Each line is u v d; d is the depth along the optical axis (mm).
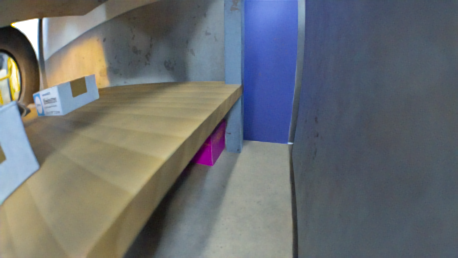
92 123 185
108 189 85
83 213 64
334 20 123
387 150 59
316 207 155
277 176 375
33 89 550
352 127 101
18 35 294
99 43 485
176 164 134
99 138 146
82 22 450
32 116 265
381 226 51
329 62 151
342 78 119
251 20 376
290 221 263
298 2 331
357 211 77
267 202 307
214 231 250
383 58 60
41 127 181
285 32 373
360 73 88
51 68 615
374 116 73
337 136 128
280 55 402
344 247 78
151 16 415
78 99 271
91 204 71
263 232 247
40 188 68
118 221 70
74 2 235
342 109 120
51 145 127
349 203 89
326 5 137
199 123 177
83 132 159
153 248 208
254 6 357
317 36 190
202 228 254
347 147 106
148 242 217
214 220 270
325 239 111
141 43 461
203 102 249
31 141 132
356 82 95
